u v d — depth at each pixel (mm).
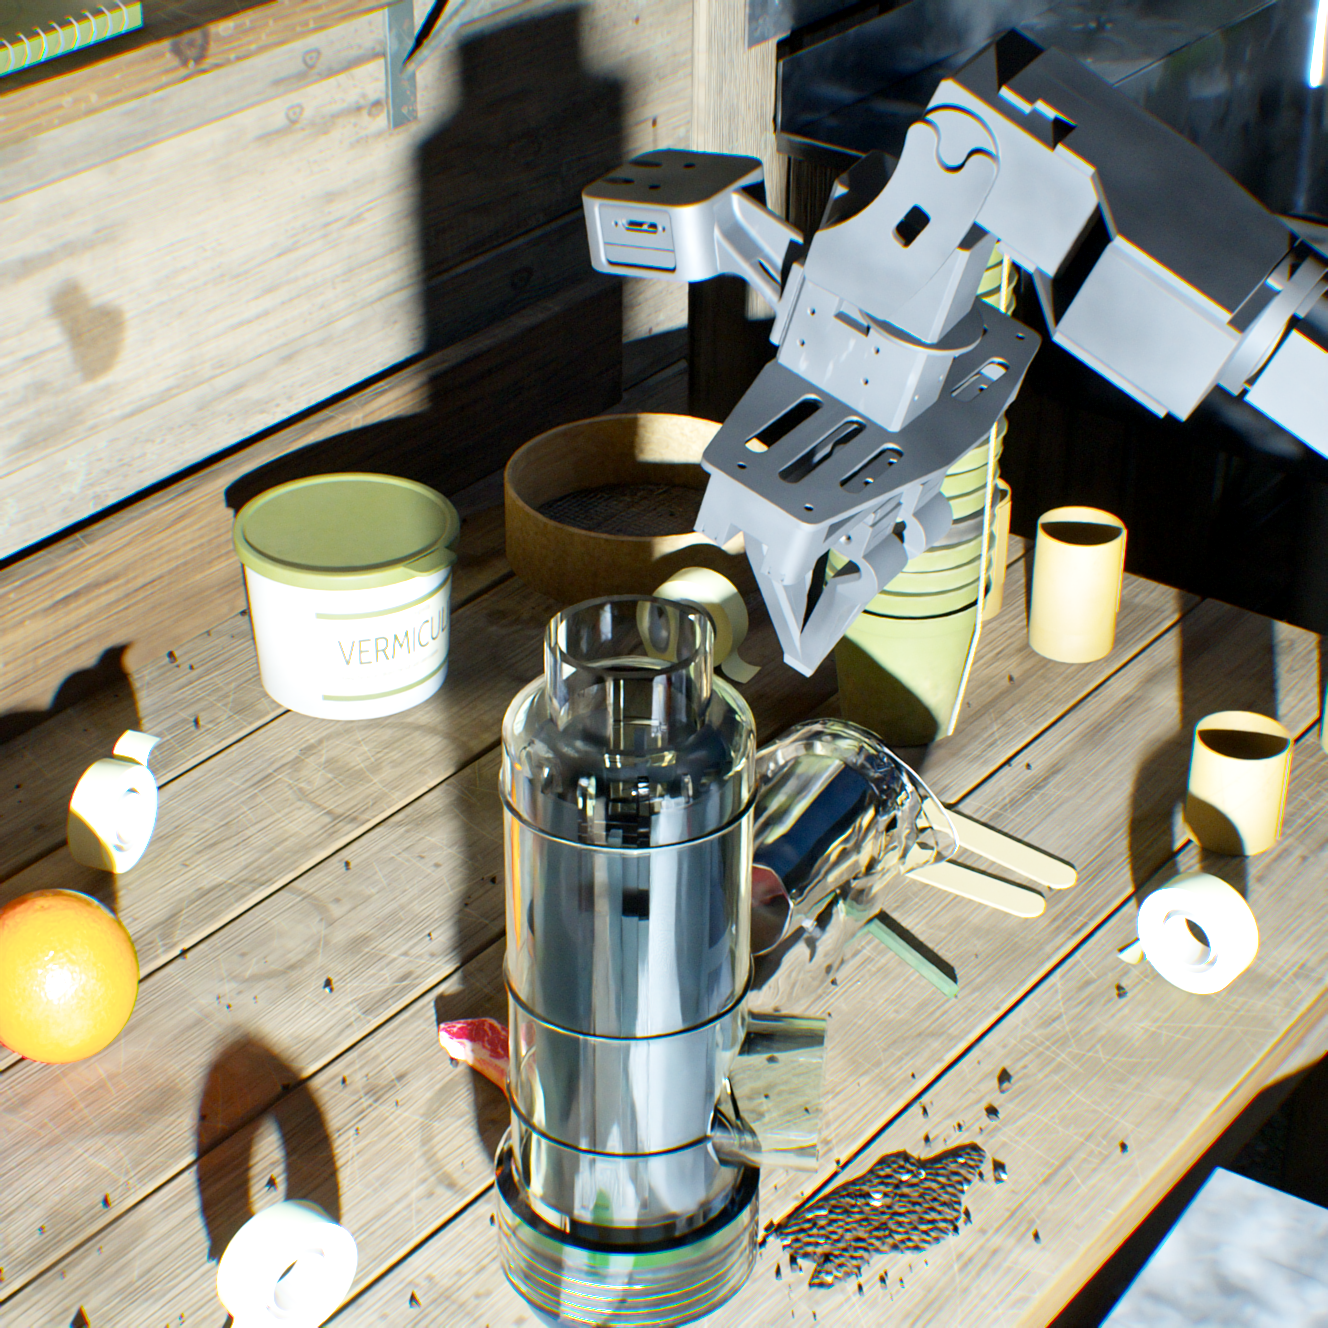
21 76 1224
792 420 2257
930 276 832
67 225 1516
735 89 2151
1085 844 1482
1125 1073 1320
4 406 1520
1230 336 773
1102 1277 1307
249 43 1310
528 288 1864
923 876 1451
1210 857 1473
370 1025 1347
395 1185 1249
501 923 1418
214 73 1568
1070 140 799
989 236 850
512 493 1705
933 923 1420
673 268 891
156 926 1412
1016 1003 1372
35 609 1540
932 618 1594
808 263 851
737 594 1612
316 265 1687
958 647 1533
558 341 1852
